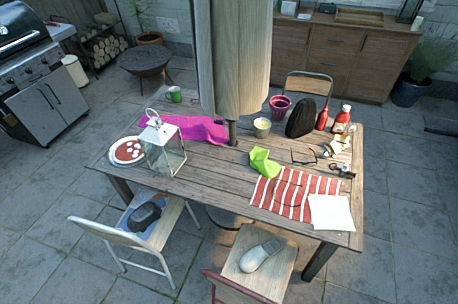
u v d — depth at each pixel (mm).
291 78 1909
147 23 3631
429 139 2537
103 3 3589
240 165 1371
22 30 1995
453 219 1928
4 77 1915
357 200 1209
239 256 1314
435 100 2978
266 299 840
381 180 2190
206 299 1581
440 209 1993
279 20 2582
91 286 1642
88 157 2431
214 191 1257
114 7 3624
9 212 2028
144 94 3155
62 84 2437
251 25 872
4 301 1590
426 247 1785
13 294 1617
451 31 2517
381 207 2009
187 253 1780
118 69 3602
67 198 2112
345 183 1278
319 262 1350
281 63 2918
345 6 2667
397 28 2322
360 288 1610
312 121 1476
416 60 2523
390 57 2484
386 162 2331
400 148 2450
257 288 1208
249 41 910
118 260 1569
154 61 2873
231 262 1294
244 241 1369
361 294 1589
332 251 1207
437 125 2673
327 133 1536
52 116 2420
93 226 1036
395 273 1670
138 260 1752
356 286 1618
